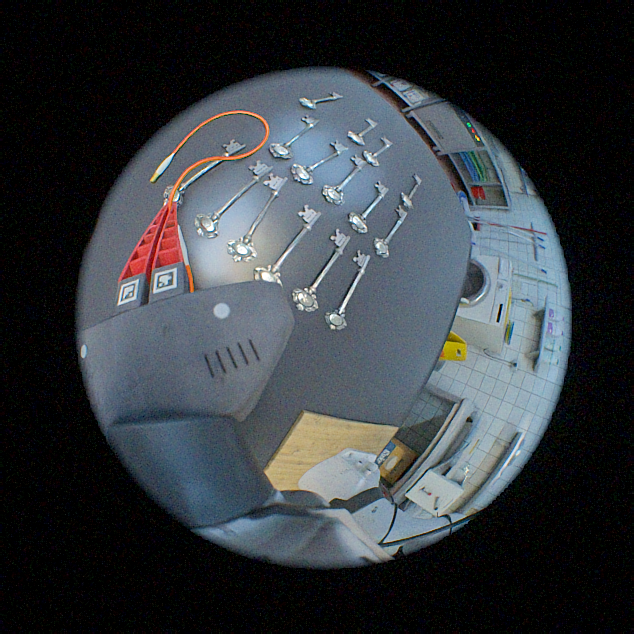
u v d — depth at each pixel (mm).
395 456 1217
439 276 414
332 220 250
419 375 453
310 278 253
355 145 236
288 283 239
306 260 245
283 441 279
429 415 1518
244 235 193
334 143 219
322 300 268
